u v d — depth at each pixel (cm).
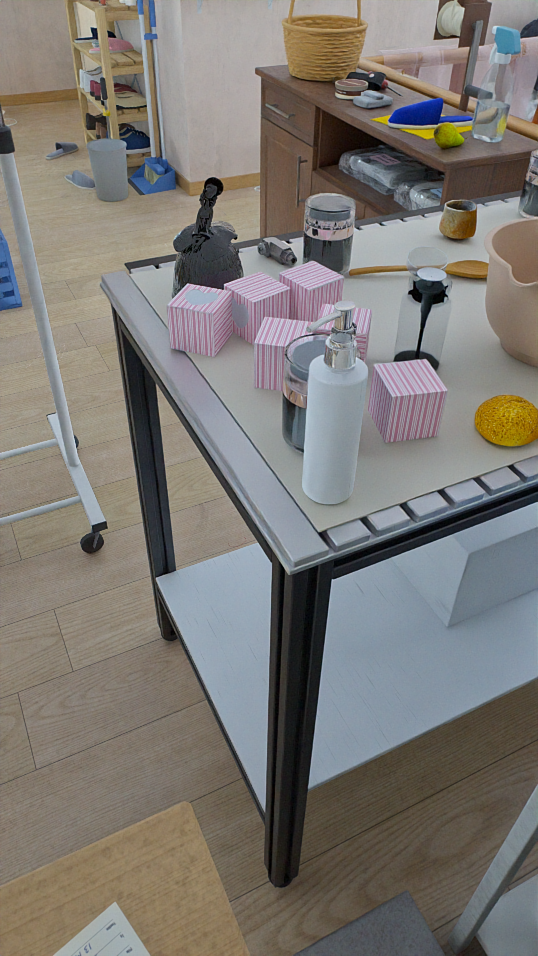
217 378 86.1
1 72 487.9
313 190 232.8
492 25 392.8
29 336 263.7
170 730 146.1
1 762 140.4
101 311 278.9
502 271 82.7
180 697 151.9
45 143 438.0
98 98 390.7
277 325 83.6
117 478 204.7
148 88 355.5
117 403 232.5
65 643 161.7
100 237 332.5
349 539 66.4
